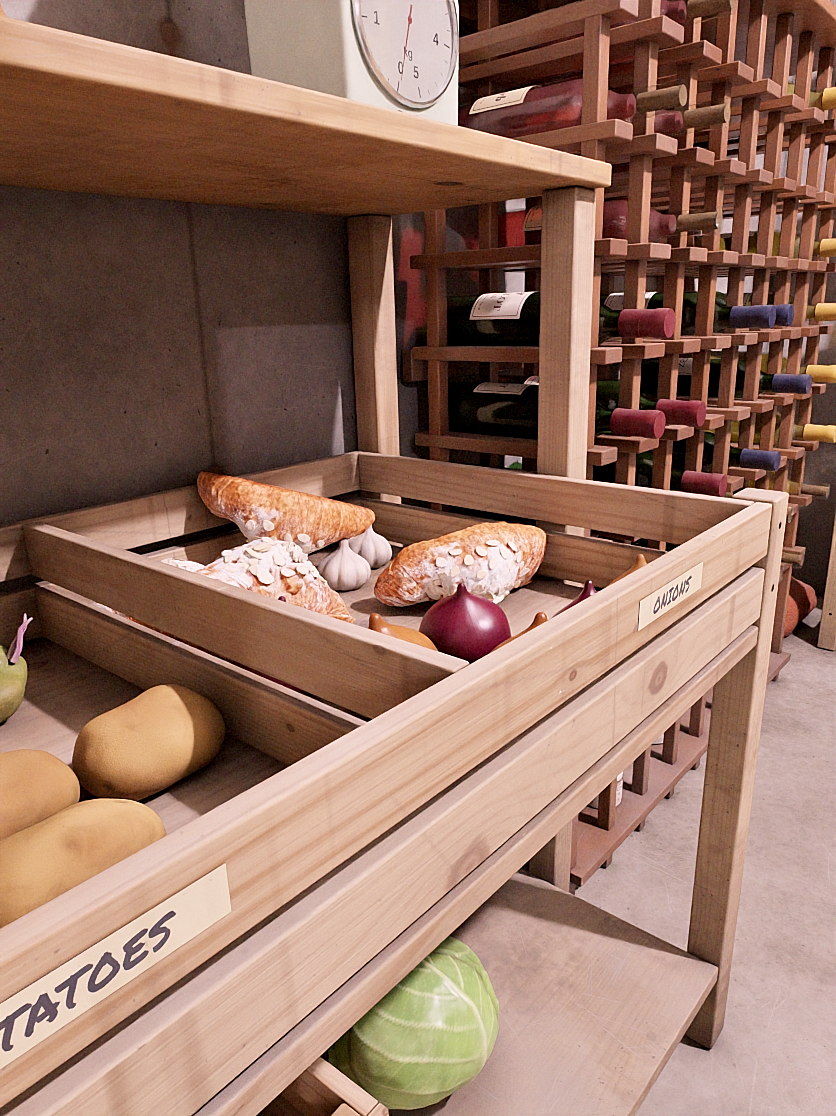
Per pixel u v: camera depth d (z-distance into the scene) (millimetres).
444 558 723
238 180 632
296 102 446
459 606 592
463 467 853
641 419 864
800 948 979
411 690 393
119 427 744
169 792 476
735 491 1304
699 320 1064
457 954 675
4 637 670
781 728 1489
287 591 633
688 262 966
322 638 430
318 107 458
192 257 770
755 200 1259
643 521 729
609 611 455
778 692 1626
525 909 897
